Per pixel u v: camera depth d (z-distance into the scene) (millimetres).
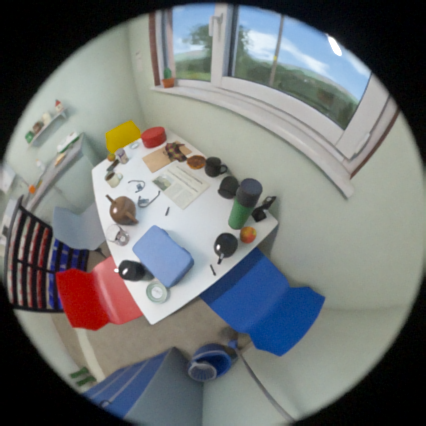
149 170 742
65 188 781
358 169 210
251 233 526
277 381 303
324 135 257
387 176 117
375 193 176
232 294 726
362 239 268
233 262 541
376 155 126
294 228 577
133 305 649
